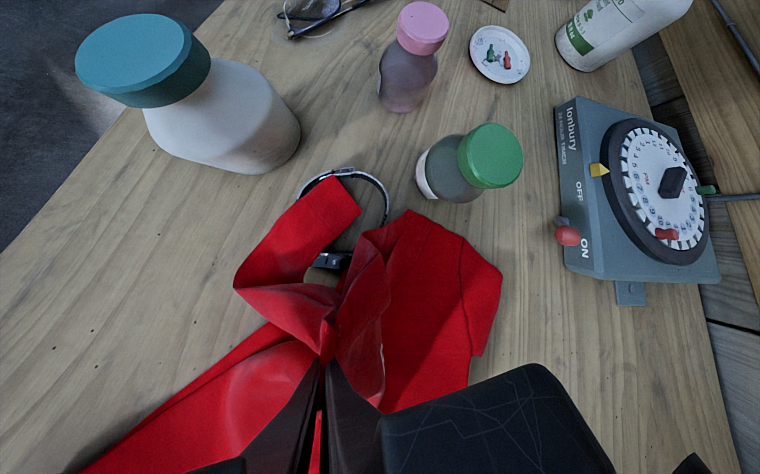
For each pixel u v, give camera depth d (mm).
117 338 109
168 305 123
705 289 251
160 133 94
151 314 118
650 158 233
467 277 178
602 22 289
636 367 186
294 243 140
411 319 157
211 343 122
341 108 217
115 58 69
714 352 223
